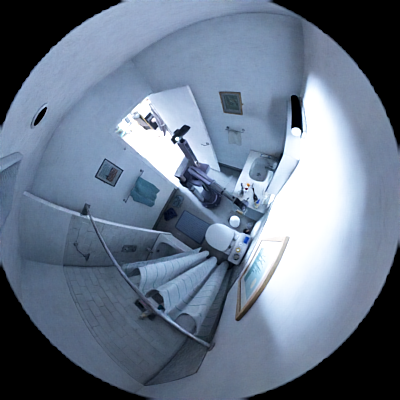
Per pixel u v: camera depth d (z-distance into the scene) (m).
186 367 0.159
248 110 1.139
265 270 0.415
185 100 1.239
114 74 0.786
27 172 0.250
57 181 0.800
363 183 0.065
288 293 0.178
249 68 0.632
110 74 0.744
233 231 1.861
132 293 1.114
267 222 0.994
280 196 0.850
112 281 1.089
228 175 2.684
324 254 0.134
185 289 0.664
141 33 0.203
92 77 0.407
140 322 0.723
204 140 1.938
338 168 0.155
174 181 3.163
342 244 0.092
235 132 1.526
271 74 0.575
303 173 0.437
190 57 0.718
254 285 0.425
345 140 0.116
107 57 0.275
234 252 1.389
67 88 0.212
